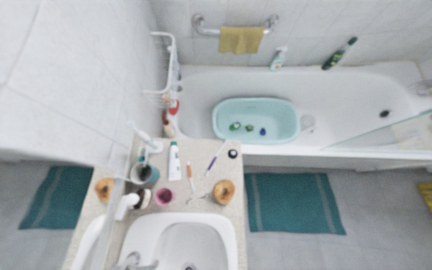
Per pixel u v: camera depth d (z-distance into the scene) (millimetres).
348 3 831
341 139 1372
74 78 367
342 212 1372
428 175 1479
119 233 537
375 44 1038
